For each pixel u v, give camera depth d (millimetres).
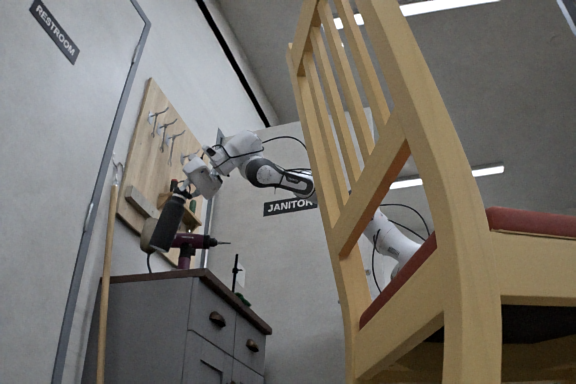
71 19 1755
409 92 582
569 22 2363
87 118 1800
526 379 803
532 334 787
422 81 597
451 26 3365
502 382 794
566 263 497
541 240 507
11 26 1444
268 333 2083
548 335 798
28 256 1417
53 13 1654
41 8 1587
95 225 1764
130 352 1535
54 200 1571
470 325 436
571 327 767
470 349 423
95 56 1888
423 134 554
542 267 488
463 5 3147
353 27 761
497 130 4255
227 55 3296
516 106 3993
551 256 498
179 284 1620
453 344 442
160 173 2228
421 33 3434
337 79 3840
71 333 1539
